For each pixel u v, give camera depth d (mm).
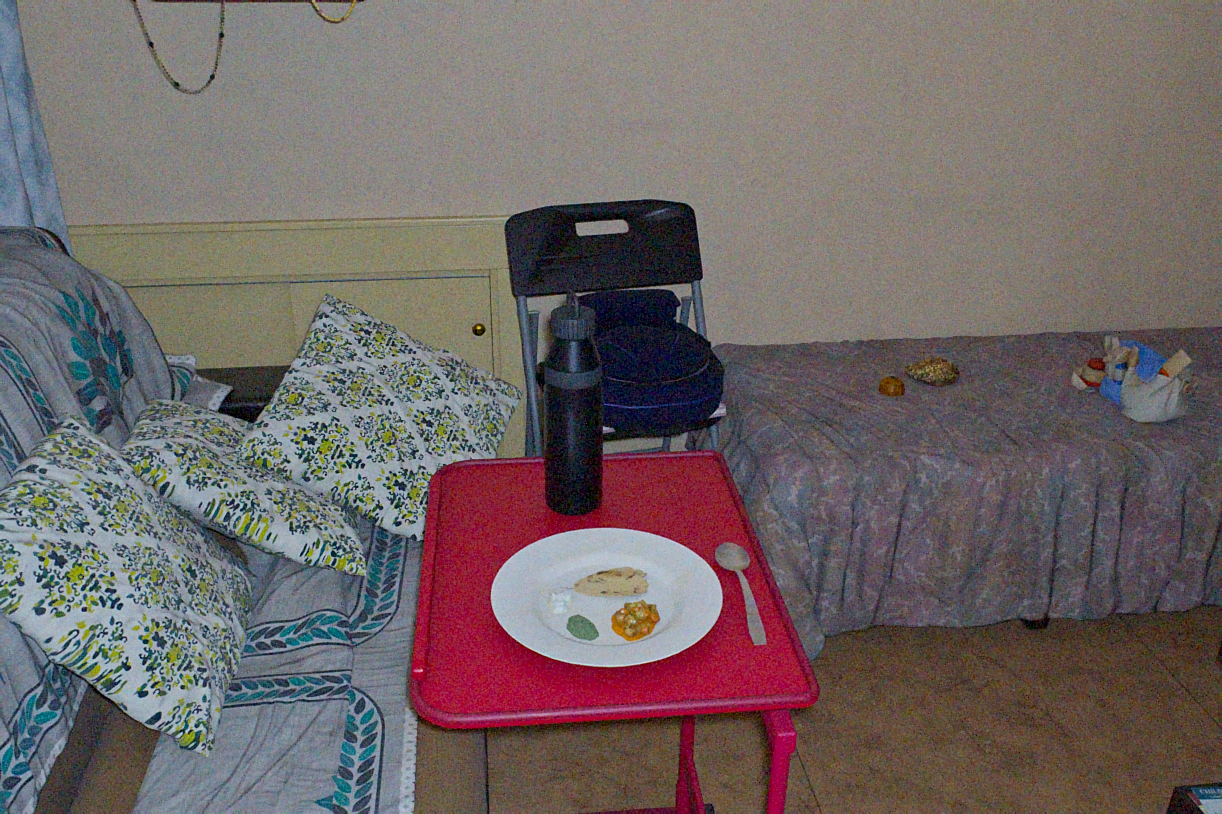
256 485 1533
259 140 2246
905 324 2631
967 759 1885
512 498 1360
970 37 2342
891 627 2224
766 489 2016
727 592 1181
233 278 2368
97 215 2271
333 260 2359
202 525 1505
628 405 1946
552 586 1182
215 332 2442
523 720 996
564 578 1196
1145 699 2031
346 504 1630
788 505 1970
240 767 1248
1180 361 2115
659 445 2692
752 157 2398
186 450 1494
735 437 2255
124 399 1650
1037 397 2285
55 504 1249
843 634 2201
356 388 1709
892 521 2007
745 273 2518
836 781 1835
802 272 2536
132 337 1738
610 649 1068
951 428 2147
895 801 1795
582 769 1854
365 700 1362
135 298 2384
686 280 2308
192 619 1331
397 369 1773
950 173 2474
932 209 2508
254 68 2183
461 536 1279
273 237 2320
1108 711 2000
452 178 2333
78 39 2118
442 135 2290
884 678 2078
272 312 2439
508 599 1137
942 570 2075
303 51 2181
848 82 2352
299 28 2161
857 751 1900
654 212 2297
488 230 2374
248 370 1946
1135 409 2172
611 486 1391
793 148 2401
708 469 1434
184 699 1262
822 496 1980
